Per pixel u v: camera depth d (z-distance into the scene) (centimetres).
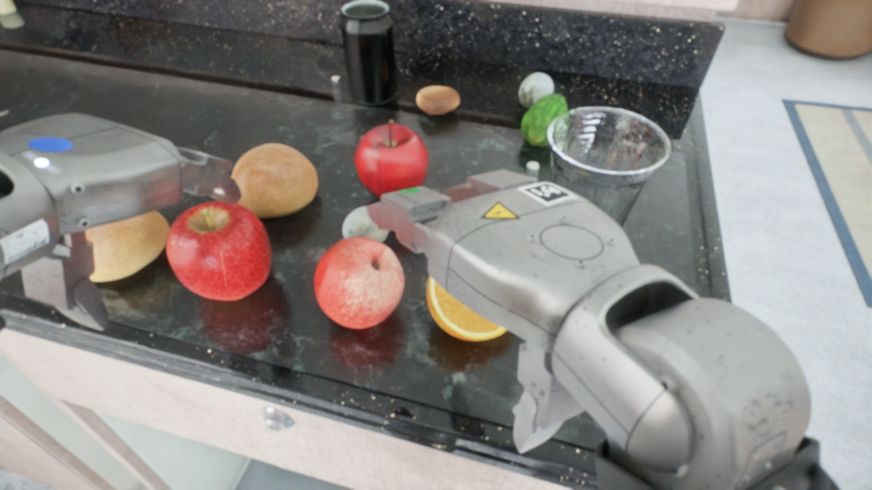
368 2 65.1
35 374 60.7
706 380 14.9
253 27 85.5
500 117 67.5
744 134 225.1
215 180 35.7
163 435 87.9
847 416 133.5
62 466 96.5
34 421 86.4
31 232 23.5
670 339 15.9
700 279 47.5
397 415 38.2
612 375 16.9
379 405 38.8
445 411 38.4
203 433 58.7
